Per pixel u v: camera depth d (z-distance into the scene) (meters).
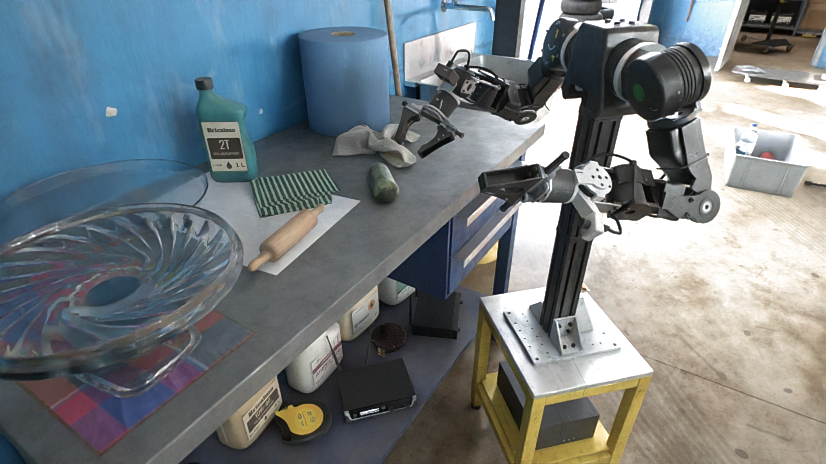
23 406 0.601
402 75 1.898
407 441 1.538
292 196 1.057
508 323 1.316
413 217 0.996
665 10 6.303
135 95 1.047
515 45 2.463
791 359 1.827
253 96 1.315
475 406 1.624
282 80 1.386
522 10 2.396
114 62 0.992
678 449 1.511
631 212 0.811
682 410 1.634
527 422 1.172
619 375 1.160
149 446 0.553
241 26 1.221
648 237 2.559
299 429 1.332
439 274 1.275
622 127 3.998
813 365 1.802
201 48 1.146
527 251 2.451
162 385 0.627
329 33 1.353
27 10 0.848
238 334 0.706
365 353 1.610
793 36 7.423
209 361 0.662
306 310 0.751
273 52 1.330
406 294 1.834
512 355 1.217
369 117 1.374
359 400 1.394
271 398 1.354
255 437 1.324
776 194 2.956
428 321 1.676
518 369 1.186
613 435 1.322
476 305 1.815
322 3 1.432
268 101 1.364
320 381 1.478
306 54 1.300
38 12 0.862
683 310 2.066
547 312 1.245
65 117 0.945
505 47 2.495
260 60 1.301
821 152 3.534
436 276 1.285
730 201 2.897
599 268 2.325
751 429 1.571
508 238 1.669
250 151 1.105
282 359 0.692
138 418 0.584
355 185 1.122
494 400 1.491
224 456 1.295
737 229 2.625
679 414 1.621
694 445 1.523
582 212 0.777
